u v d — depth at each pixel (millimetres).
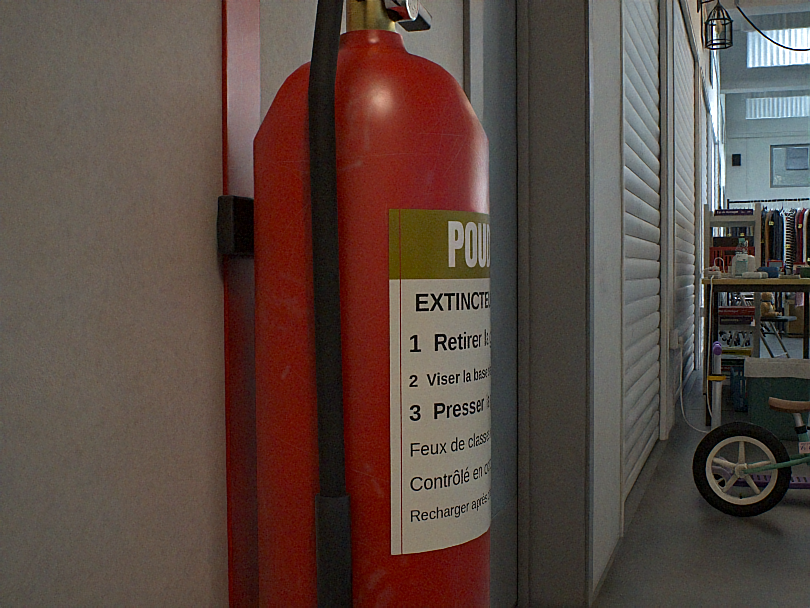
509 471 2134
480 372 617
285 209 590
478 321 613
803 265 5610
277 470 603
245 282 685
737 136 17597
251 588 694
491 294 1973
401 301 575
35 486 486
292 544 595
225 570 667
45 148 492
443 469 590
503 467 2081
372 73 586
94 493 531
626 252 3186
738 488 3398
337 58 568
